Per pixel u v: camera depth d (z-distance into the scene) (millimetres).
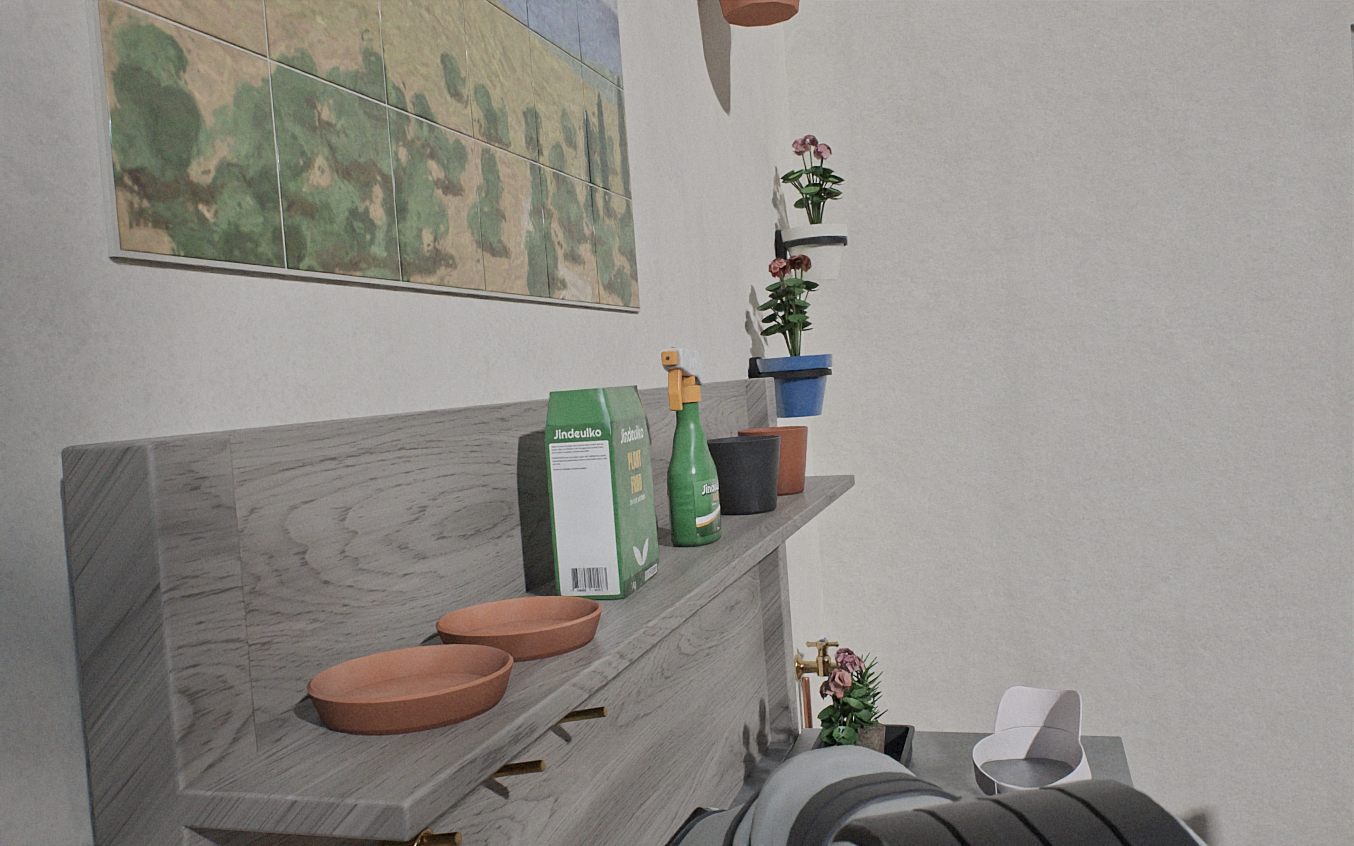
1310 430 2330
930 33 2515
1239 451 2372
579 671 724
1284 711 2374
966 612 2561
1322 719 2353
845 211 2594
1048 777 1648
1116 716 2476
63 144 604
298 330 791
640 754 1281
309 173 804
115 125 632
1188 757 2436
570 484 955
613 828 1189
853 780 372
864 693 1645
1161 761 2453
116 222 630
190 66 693
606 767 1180
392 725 613
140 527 550
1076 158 2437
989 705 2557
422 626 845
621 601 944
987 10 2476
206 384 699
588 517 953
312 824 529
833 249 2320
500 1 1130
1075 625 2491
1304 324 2322
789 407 2029
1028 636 2523
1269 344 2344
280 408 767
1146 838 264
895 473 2592
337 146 840
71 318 603
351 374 851
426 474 864
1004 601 2535
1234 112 2340
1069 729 1689
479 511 944
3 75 571
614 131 1434
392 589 809
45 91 595
